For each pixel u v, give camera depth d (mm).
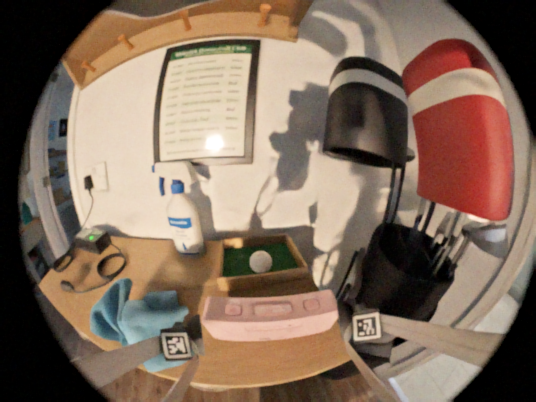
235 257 296
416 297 142
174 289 194
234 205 360
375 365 169
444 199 79
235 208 363
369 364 177
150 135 246
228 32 179
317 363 107
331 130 226
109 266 171
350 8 167
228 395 251
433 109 68
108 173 229
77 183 175
